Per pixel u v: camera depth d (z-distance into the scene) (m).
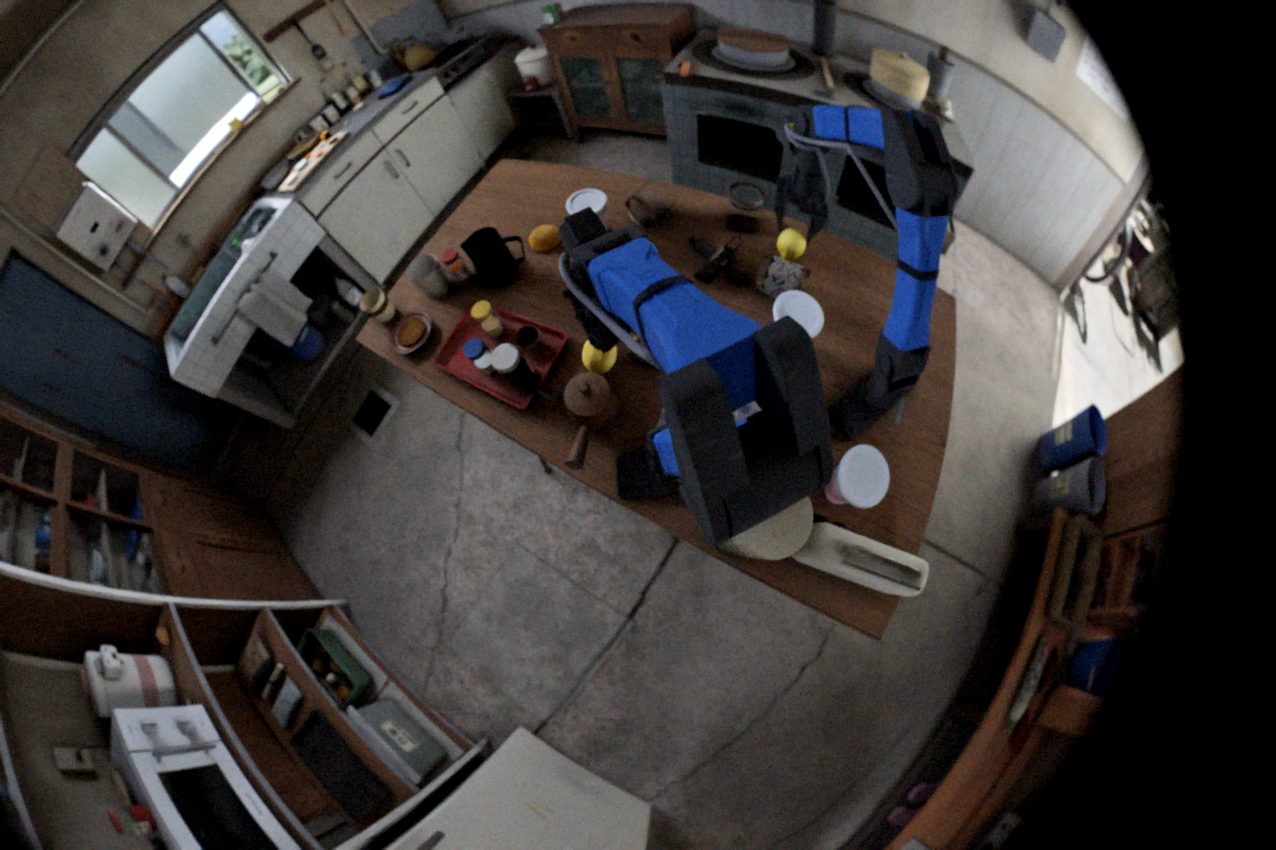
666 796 0.709
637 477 0.570
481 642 1.175
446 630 1.234
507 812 0.540
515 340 0.718
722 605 0.963
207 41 0.974
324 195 1.525
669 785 0.729
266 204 1.545
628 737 0.868
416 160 1.819
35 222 0.678
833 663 0.719
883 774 0.385
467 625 1.218
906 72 0.516
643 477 0.567
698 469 0.183
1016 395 0.638
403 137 1.685
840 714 0.616
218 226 1.577
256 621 1.027
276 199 1.503
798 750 0.619
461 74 1.814
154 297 1.421
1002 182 0.575
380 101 1.586
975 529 0.615
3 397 0.742
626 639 1.027
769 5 0.879
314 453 1.809
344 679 1.162
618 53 1.335
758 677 0.811
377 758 0.688
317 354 2.015
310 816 0.573
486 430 1.510
